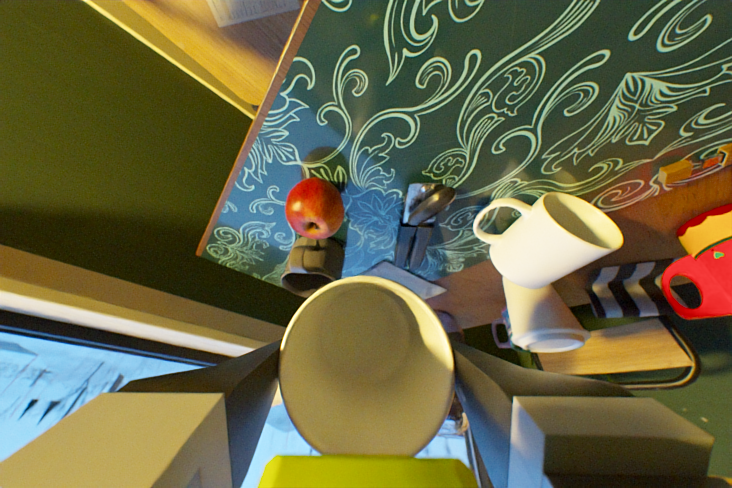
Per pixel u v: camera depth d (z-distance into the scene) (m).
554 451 0.052
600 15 0.151
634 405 0.059
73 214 0.428
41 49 0.520
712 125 0.195
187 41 0.411
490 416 0.074
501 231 0.319
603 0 0.146
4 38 0.485
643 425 0.054
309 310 0.117
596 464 0.052
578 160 0.229
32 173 0.419
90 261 0.414
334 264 0.334
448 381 0.101
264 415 0.091
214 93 0.798
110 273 0.424
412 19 0.160
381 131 0.223
